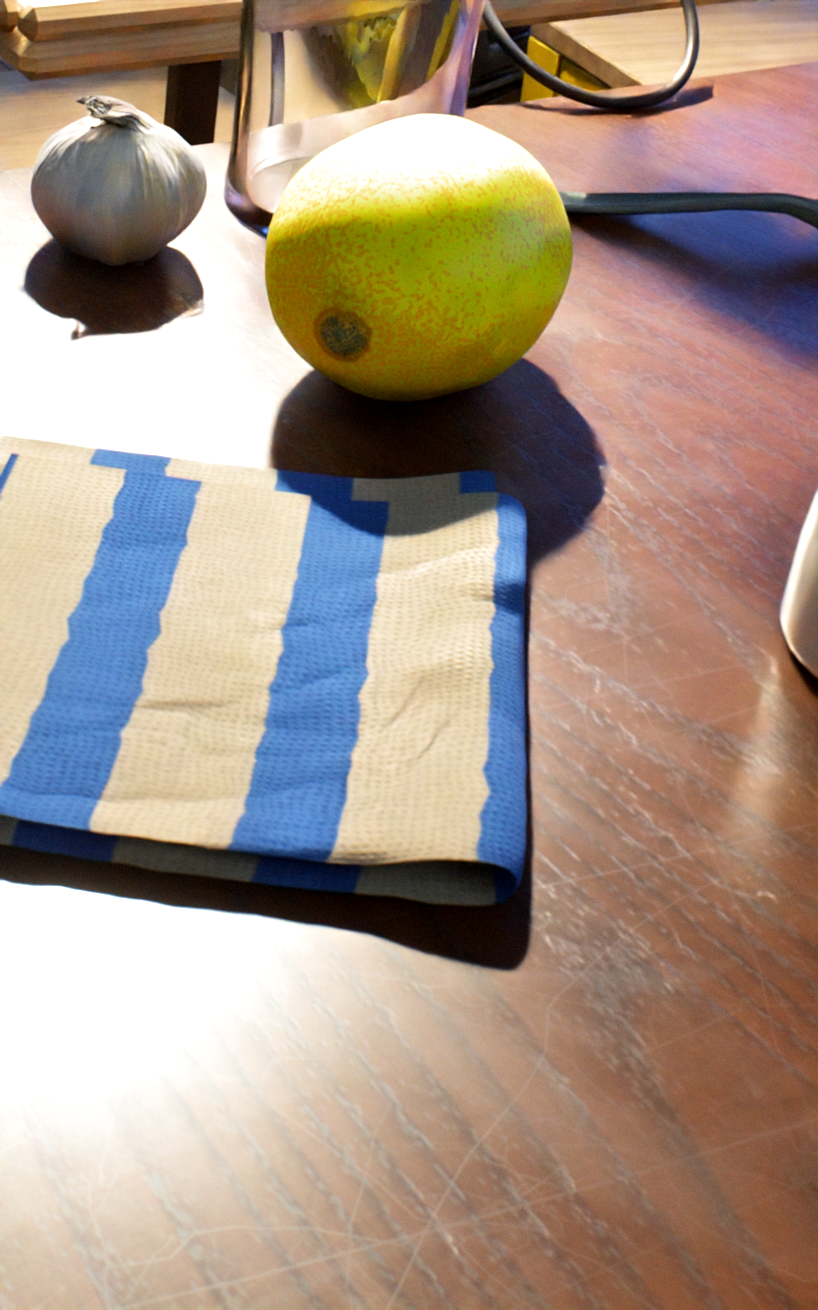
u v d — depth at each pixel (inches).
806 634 17.08
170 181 23.00
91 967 13.04
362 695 15.98
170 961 13.19
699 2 35.14
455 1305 10.66
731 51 49.66
